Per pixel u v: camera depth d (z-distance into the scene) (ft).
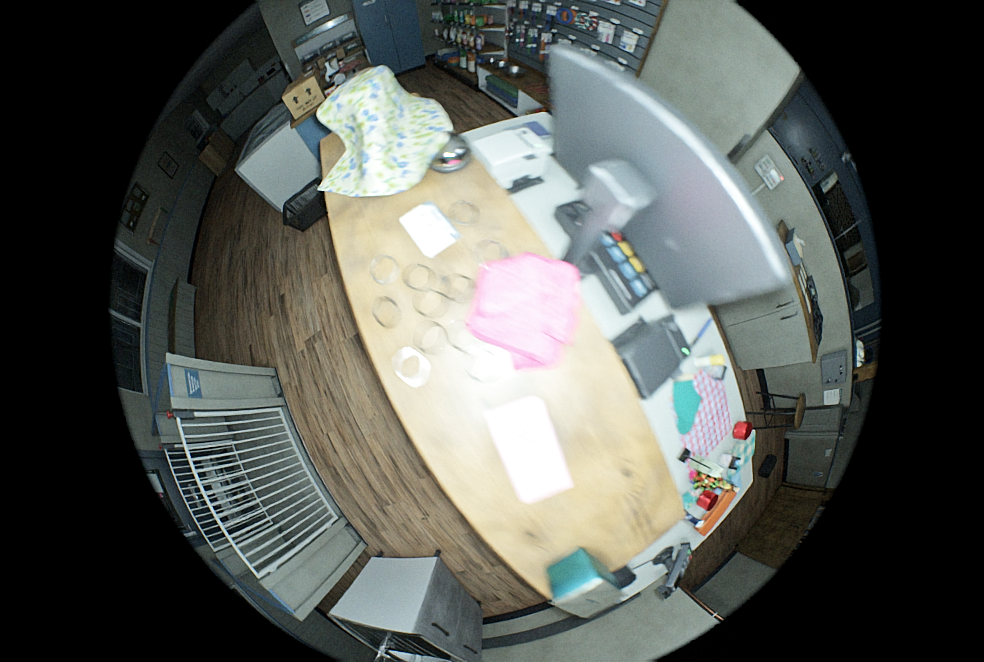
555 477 0.826
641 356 1.253
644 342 1.276
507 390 0.927
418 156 1.222
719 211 0.438
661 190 0.639
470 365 0.950
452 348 0.966
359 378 4.334
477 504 0.799
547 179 1.977
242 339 4.415
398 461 3.936
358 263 1.057
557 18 2.645
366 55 5.226
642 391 1.218
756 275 0.391
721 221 0.450
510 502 0.802
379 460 3.918
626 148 0.661
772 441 3.513
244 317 4.580
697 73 1.689
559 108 0.824
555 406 0.911
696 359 1.557
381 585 1.939
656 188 0.658
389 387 0.921
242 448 3.543
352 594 1.428
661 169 0.573
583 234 1.001
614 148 0.722
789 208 1.942
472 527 3.577
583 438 0.875
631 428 0.878
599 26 2.199
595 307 1.690
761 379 4.068
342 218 1.127
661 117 0.420
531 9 2.983
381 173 1.101
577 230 1.043
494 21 4.210
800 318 1.940
